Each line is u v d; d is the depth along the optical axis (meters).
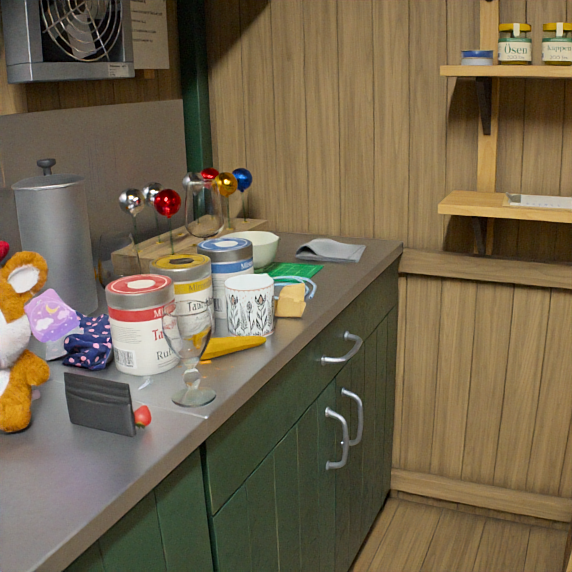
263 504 0.985
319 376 1.161
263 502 0.984
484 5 1.360
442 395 1.738
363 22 1.531
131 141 1.500
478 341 1.646
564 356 1.554
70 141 1.310
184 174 1.726
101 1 1.281
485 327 1.627
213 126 1.803
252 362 0.929
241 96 1.738
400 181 1.615
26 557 0.525
